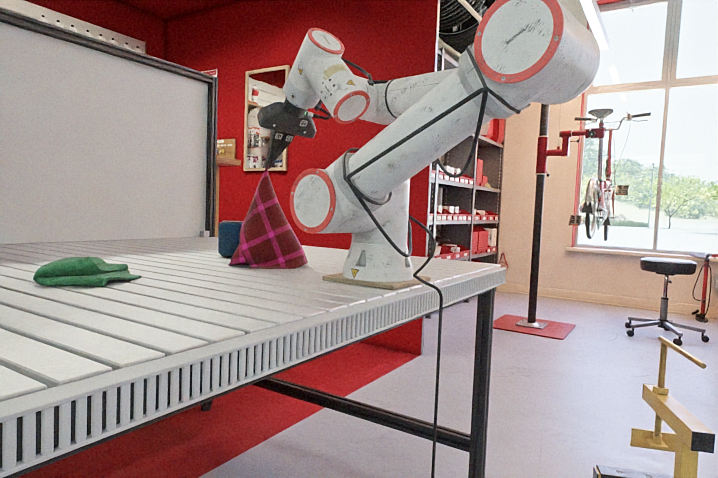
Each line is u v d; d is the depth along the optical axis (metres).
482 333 1.458
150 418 0.447
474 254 4.994
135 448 1.790
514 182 5.562
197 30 4.048
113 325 0.592
